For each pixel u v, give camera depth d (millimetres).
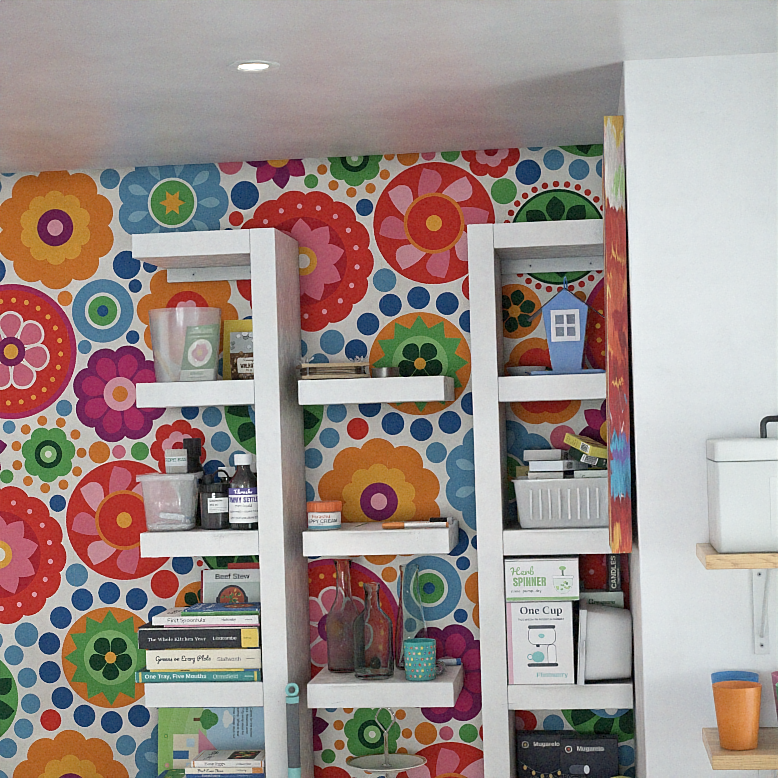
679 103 2692
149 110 3011
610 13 2376
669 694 2685
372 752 3596
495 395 3293
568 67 2743
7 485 3701
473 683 3571
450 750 3576
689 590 2683
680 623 2684
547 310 3342
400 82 2825
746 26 2484
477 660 3571
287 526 3388
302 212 3626
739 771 2671
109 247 3678
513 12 2352
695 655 2681
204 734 3621
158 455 3660
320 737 3610
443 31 2456
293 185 3629
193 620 3374
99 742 3670
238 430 3639
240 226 3642
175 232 3376
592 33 2499
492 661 3289
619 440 2722
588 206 3551
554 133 3398
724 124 2683
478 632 3571
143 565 3662
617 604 3457
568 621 3275
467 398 3579
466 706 3573
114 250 3676
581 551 3271
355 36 2471
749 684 2541
